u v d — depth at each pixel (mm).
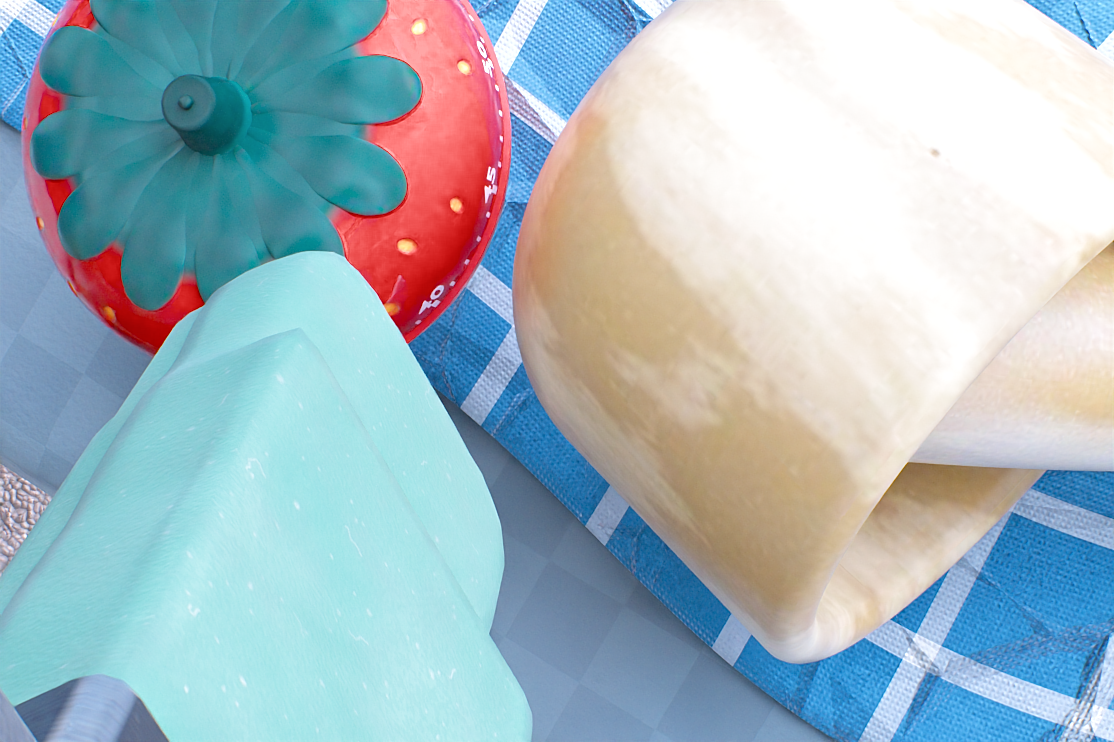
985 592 304
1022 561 303
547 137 321
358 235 261
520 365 318
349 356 144
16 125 337
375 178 259
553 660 315
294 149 260
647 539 313
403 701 119
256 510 112
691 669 311
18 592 107
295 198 260
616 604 314
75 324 334
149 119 264
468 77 268
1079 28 308
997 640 302
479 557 151
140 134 264
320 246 260
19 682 95
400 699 119
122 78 265
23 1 339
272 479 115
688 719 310
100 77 265
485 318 319
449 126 264
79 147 265
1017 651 302
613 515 314
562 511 317
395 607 123
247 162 262
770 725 308
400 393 151
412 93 260
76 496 121
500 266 320
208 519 105
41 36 338
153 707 91
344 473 124
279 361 124
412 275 267
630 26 320
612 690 313
